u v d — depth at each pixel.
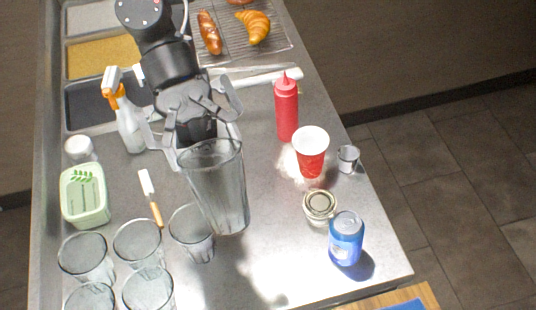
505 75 2.498
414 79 2.344
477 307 1.887
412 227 2.111
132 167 1.205
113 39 1.470
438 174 2.271
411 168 2.300
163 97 0.697
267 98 1.325
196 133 1.198
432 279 1.964
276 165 1.186
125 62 1.404
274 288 0.997
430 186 2.234
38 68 1.277
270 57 1.425
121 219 1.115
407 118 2.489
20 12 1.611
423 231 2.097
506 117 2.460
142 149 1.228
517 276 1.954
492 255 2.014
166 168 1.198
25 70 1.771
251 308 0.974
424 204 2.178
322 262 1.026
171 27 0.703
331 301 0.996
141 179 1.179
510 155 2.316
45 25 1.389
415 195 2.208
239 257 1.043
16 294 2.015
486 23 2.196
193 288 1.006
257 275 1.016
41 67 1.279
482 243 2.049
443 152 2.347
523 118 2.451
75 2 1.581
